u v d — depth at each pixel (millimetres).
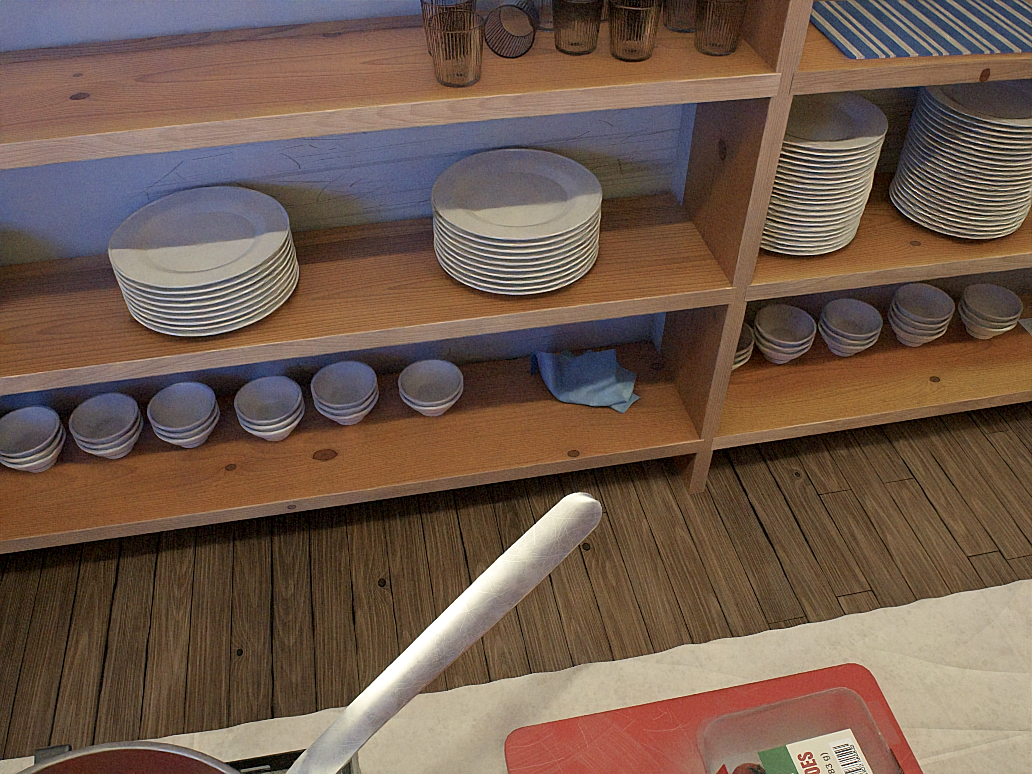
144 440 1906
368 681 1703
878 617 761
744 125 1483
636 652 1751
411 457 1875
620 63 1366
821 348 2132
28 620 1791
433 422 1949
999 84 1697
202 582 1864
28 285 1631
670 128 1787
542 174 1667
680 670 726
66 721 1635
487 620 483
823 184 1580
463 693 711
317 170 1700
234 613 1810
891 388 2032
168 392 1887
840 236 1672
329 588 1856
